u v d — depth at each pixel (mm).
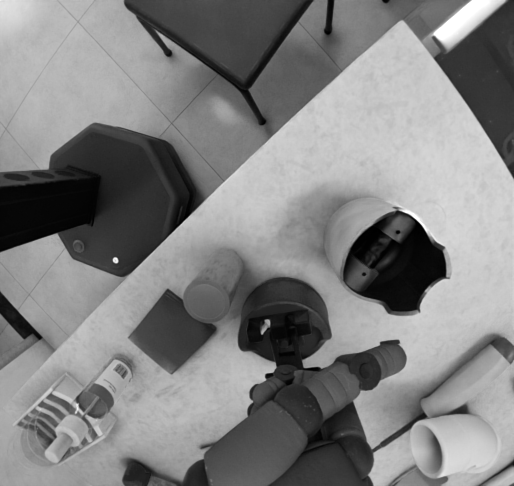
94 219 965
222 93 1042
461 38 202
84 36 1041
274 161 223
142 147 879
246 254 246
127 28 1016
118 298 275
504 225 211
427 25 190
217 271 183
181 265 257
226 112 1059
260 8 578
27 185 644
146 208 930
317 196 226
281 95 1018
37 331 1473
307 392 112
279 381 151
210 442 313
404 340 249
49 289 1383
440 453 225
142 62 1045
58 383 294
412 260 203
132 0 602
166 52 985
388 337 250
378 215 157
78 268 1324
